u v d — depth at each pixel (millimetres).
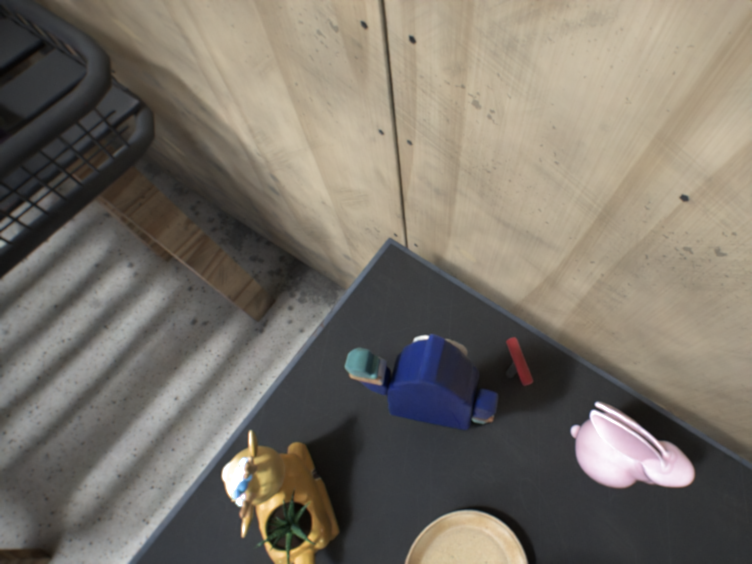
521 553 594
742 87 332
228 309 1449
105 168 775
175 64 819
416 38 463
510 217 633
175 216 1082
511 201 602
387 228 898
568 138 461
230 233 1529
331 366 666
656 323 649
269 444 625
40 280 1418
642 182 455
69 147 712
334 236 1118
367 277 714
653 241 515
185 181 1500
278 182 1024
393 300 707
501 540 611
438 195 691
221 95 819
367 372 395
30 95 786
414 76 509
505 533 606
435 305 712
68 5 866
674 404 837
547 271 698
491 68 442
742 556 644
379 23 472
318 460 625
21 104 779
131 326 1403
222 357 1402
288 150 854
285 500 554
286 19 549
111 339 1385
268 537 528
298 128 760
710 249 478
